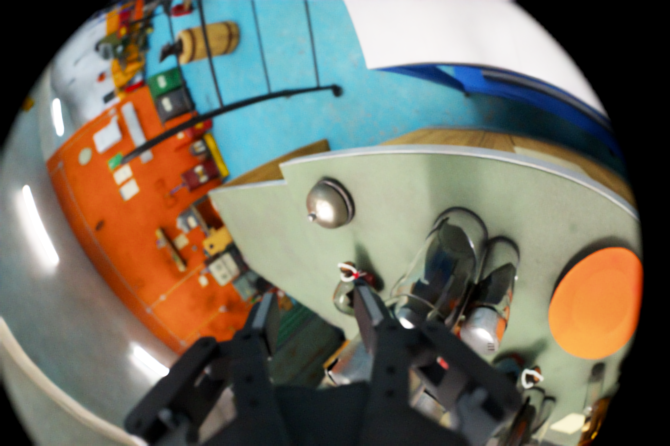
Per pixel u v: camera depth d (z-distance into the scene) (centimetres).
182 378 6.0
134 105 190.0
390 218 27.3
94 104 262.0
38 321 56.1
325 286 60.8
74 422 41.7
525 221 12.6
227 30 86.1
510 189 12.5
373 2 9.1
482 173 14.1
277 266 83.5
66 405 43.1
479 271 15.7
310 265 59.4
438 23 7.5
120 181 228.8
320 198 29.6
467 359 5.7
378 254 33.9
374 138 109.7
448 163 16.4
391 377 5.3
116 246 253.7
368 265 37.8
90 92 188.6
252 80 136.4
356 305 12.4
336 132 126.2
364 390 5.7
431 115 75.0
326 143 136.8
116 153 205.5
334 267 47.8
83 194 182.6
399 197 24.0
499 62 6.5
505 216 14.4
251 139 202.6
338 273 48.1
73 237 181.6
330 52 80.8
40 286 73.9
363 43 15.4
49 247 101.7
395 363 5.8
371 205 28.5
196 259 367.3
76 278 158.6
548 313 13.1
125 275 275.9
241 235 97.0
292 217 49.7
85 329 134.5
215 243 114.2
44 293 78.5
